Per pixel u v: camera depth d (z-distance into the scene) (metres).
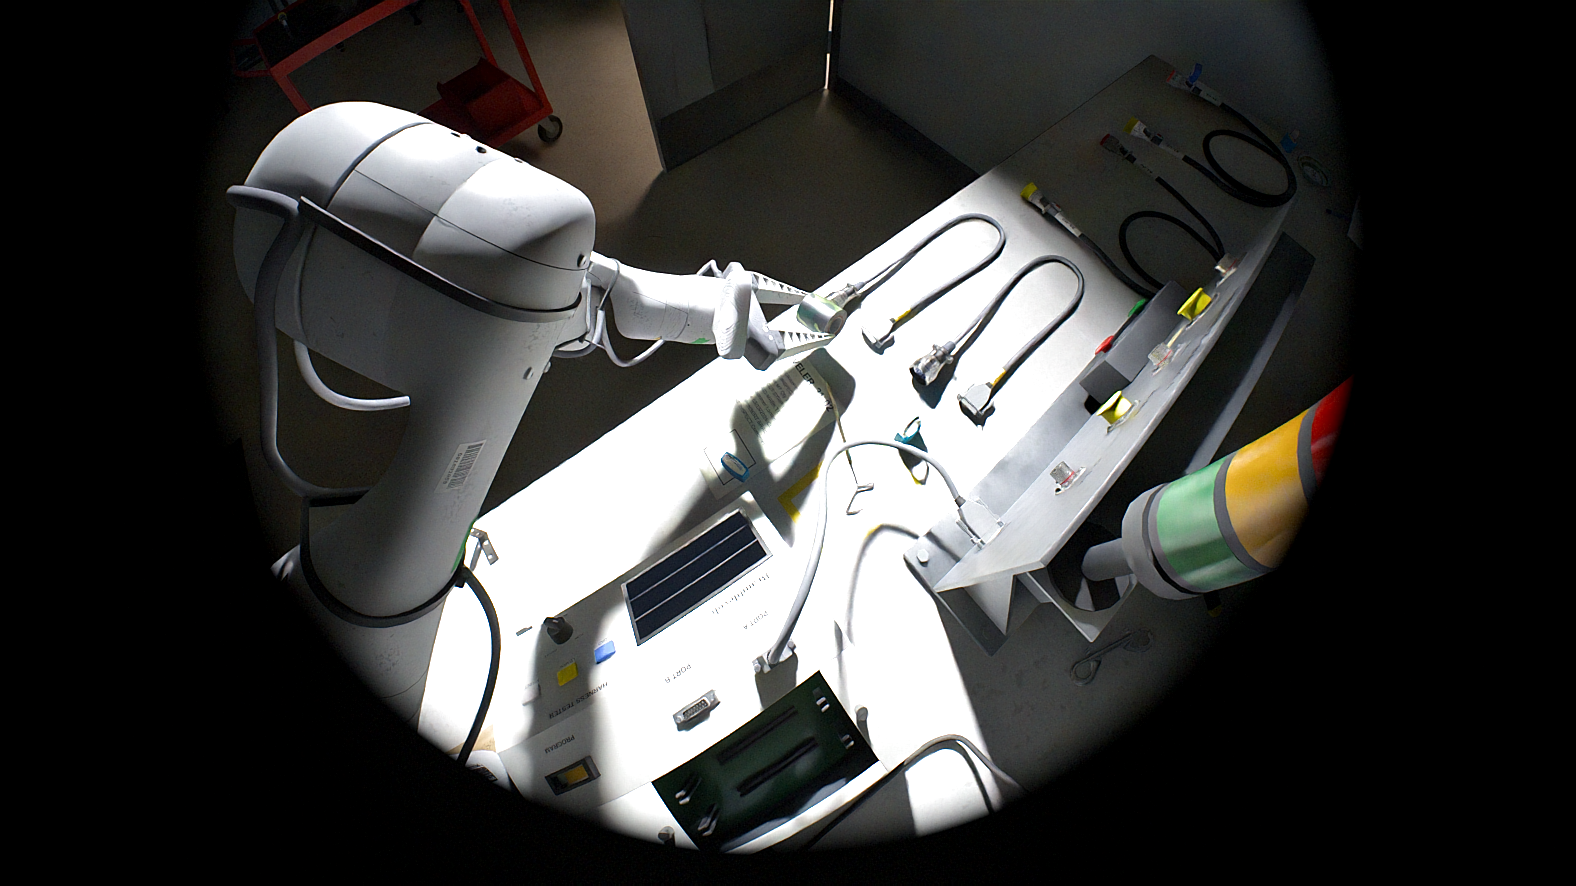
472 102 1.892
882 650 0.512
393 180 0.142
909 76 2.029
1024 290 0.779
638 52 1.705
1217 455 0.614
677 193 2.096
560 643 0.459
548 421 1.538
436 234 0.141
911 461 0.633
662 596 0.477
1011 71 1.640
